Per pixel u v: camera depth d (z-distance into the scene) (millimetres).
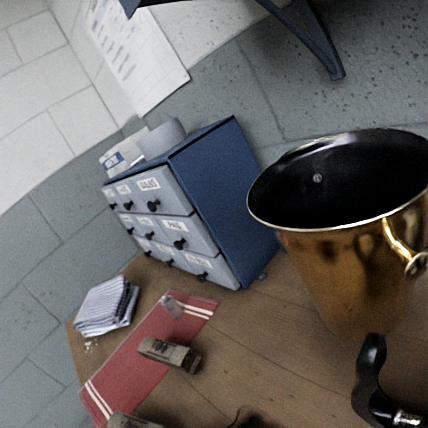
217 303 491
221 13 325
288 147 441
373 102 274
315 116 359
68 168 776
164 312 547
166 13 385
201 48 406
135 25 449
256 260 496
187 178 387
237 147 446
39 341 721
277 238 234
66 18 591
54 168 745
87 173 820
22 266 692
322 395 244
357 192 312
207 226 422
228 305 475
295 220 327
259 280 491
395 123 269
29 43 599
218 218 430
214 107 499
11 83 596
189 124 592
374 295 199
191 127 595
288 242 214
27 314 699
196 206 403
